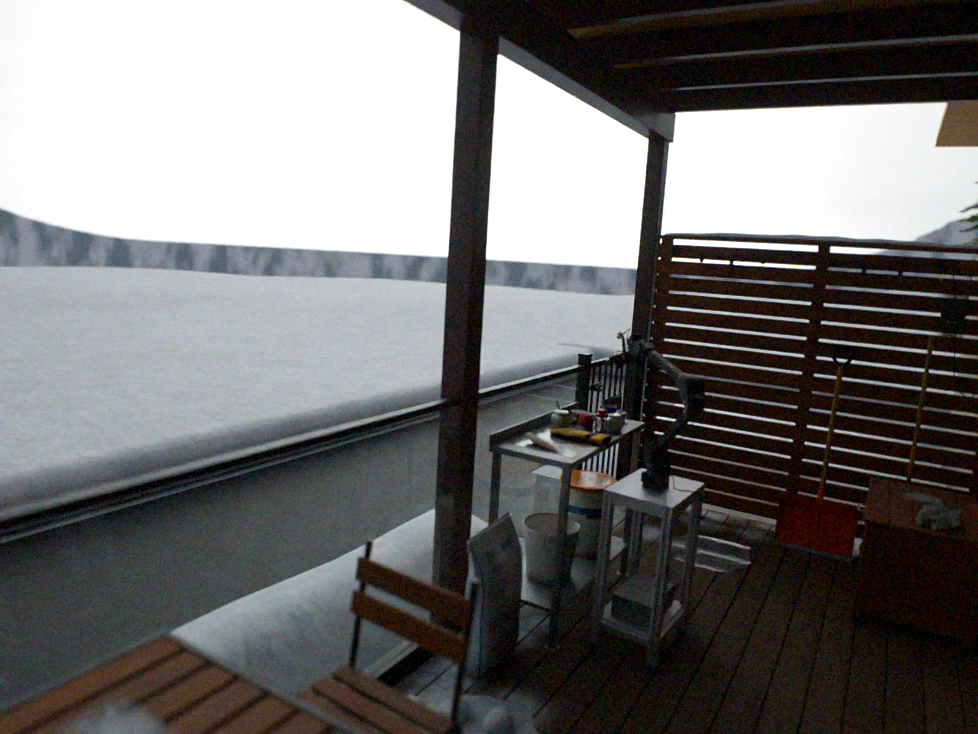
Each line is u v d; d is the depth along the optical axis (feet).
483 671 8.768
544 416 11.122
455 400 8.924
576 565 10.936
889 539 10.402
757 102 14.089
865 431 13.455
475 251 8.873
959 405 12.554
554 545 10.037
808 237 13.734
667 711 8.337
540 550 10.108
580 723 8.035
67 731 4.098
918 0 9.080
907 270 12.783
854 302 13.325
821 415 13.859
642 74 13.343
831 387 13.706
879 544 10.489
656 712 8.308
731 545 13.708
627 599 9.521
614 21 9.651
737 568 12.562
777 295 14.070
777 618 10.774
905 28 9.356
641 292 15.513
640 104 13.227
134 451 13.995
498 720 7.748
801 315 13.866
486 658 8.734
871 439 13.412
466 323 8.958
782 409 14.250
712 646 9.870
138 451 14.047
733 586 11.825
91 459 13.251
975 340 12.315
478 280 9.030
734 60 12.421
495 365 27.676
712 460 15.148
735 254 14.425
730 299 14.578
